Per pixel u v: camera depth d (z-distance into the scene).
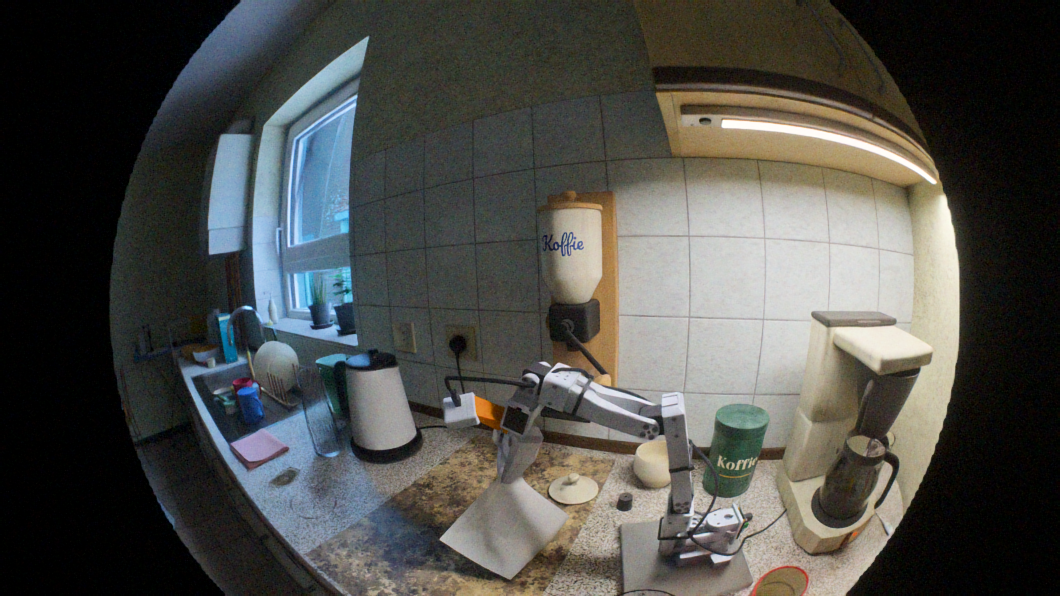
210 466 1.418
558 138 0.665
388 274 0.915
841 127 0.241
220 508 1.051
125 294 0.958
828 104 0.215
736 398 0.595
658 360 0.654
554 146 0.672
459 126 0.755
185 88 0.673
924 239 0.278
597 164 0.643
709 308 0.599
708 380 0.616
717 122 0.341
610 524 0.480
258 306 1.439
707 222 0.576
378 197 0.896
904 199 0.335
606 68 0.594
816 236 0.482
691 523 0.350
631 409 0.379
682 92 0.300
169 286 1.679
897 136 0.162
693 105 0.331
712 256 0.582
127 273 0.977
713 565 0.317
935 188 0.153
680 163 0.577
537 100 0.668
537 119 0.676
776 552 0.307
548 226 0.563
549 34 0.623
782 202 0.504
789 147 0.401
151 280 1.413
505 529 0.410
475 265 0.791
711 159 0.550
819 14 0.146
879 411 0.243
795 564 0.258
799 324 0.522
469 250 0.792
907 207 0.333
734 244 0.561
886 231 0.388
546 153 0.682
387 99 0.843
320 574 0.306
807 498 0.356
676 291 0.621
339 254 1.279
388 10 0.808
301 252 1.422
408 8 0.771
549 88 0.652
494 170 0.736
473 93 0.726
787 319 0.533
